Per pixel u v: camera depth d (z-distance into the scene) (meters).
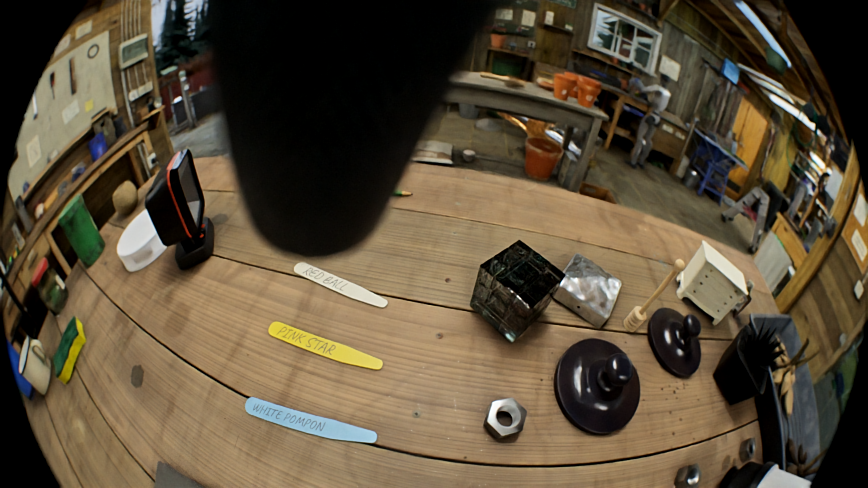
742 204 1.983
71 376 0.111
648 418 0.202
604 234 0.404
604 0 1.963
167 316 0.239
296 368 0.231
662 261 0.372
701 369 0.233
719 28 1.284
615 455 0.181
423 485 0.172
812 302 0.437
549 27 2.495
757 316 0.229
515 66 2.742
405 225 0.378
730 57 1.528
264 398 0.205
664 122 2.537
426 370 0.244
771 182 2.287
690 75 2.179
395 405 0.219
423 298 0.299
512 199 0.444
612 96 2.940
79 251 0.220
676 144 2.668
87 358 0.148
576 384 0.227
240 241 0.338
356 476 0.172
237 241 0.338
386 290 0.302
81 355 0.144
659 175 2.849
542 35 2.621
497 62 2.769
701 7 1.211
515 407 0.207
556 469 0.179
